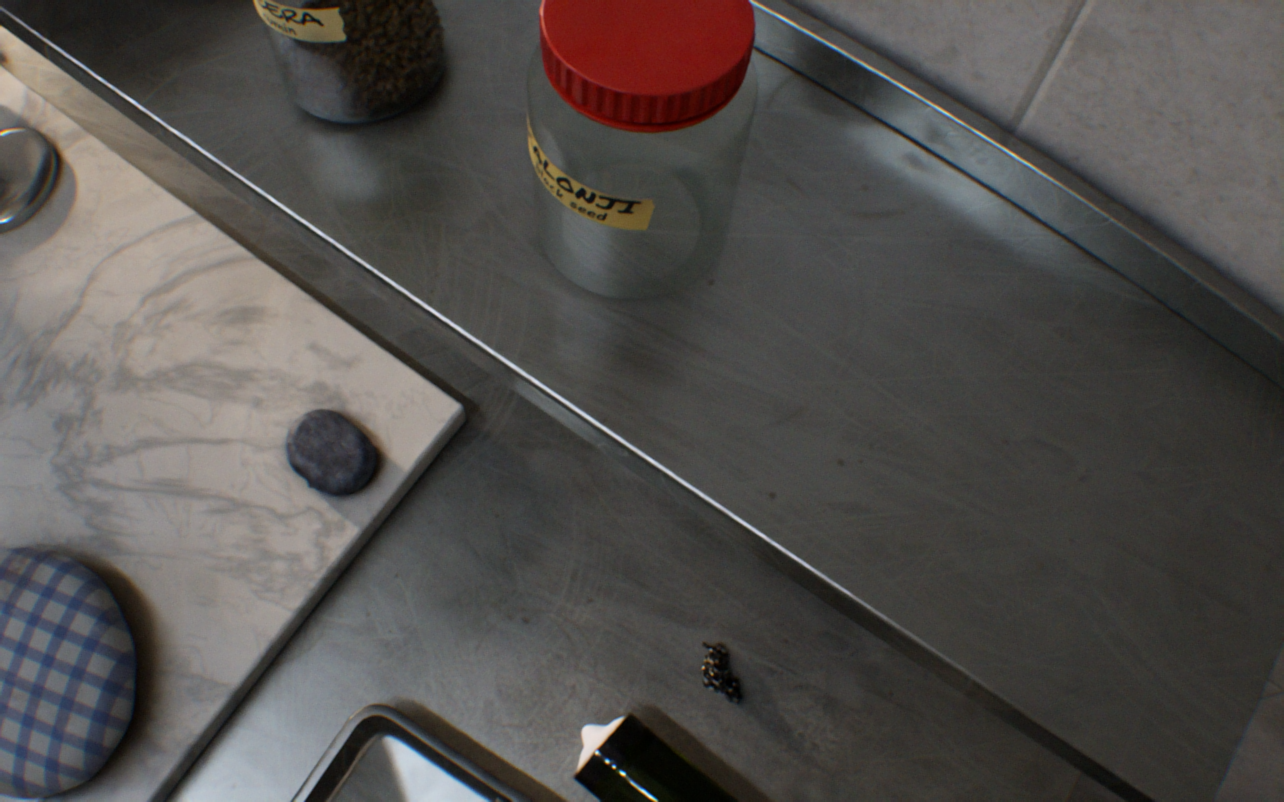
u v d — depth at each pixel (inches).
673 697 32.88
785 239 19.12
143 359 34.95
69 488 33.06
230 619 31.83
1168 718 16.13
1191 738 16.00
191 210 37.28
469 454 35.55
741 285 18.72
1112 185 18.45
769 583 34.41
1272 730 30.30
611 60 13.79
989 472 17.64
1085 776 44.63
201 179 39.15
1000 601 16.80
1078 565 17.08
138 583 32.04
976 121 18.96
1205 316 18.55
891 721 32.86
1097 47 16.25
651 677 33.09
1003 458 17.74
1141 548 17.24
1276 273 17.29
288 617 31.99
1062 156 18.72
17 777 27.27
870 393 18.07
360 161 19.34
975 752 32.55
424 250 18.68
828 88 20.44
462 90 20.05
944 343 18.51
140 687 30.79
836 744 32.52
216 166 19.31
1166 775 15.76
